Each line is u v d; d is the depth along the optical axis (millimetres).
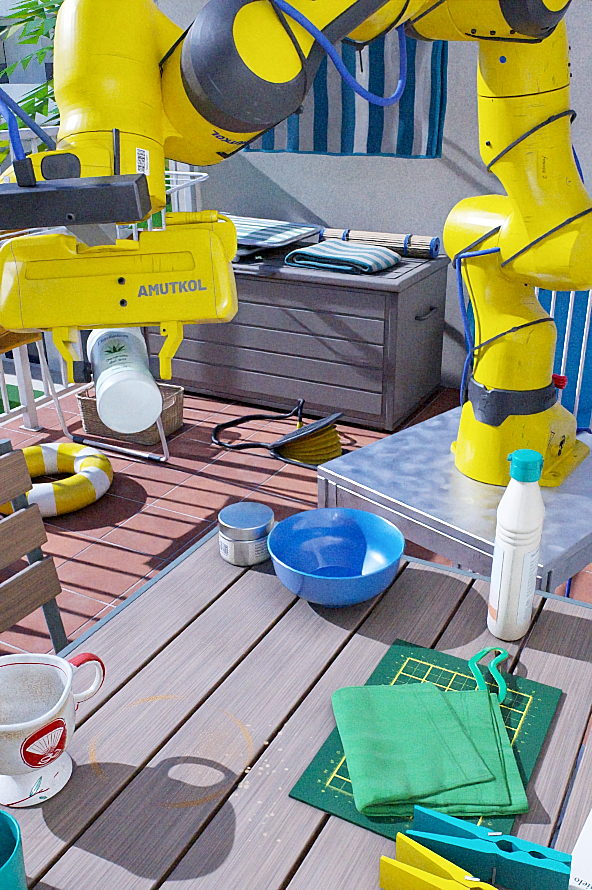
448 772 716
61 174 637
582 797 705
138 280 679
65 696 685
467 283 1160
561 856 617
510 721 784
